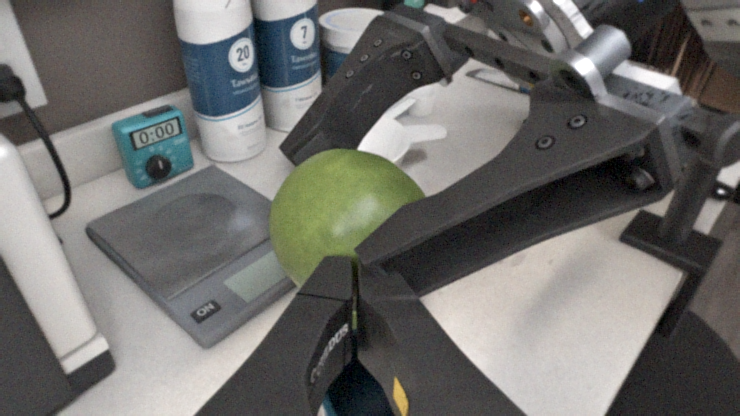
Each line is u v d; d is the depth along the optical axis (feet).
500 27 0.664
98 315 1.399
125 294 1.462
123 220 1.625
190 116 2.120
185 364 1.276
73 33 1.725
